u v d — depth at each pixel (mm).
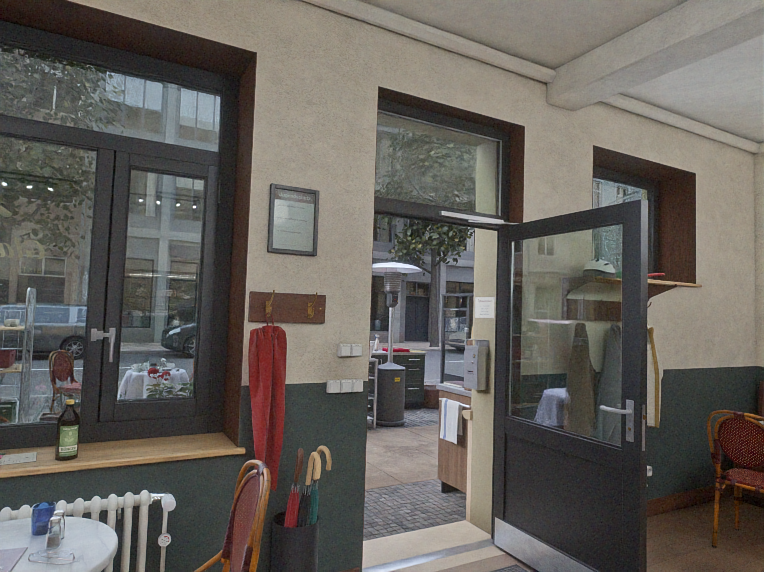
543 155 3520
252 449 2500
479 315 3743
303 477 2620
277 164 2608
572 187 3648
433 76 3096
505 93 3371
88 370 2467
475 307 3788
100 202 2515
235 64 2704
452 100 3159
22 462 2117
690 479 4207
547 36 3100
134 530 2242
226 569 1926
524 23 2971
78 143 2478
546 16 2895
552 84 3499
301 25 2697
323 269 2710
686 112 4148
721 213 4560
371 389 7744
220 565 2410
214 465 2412
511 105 3393
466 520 3747
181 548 2331
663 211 4625
